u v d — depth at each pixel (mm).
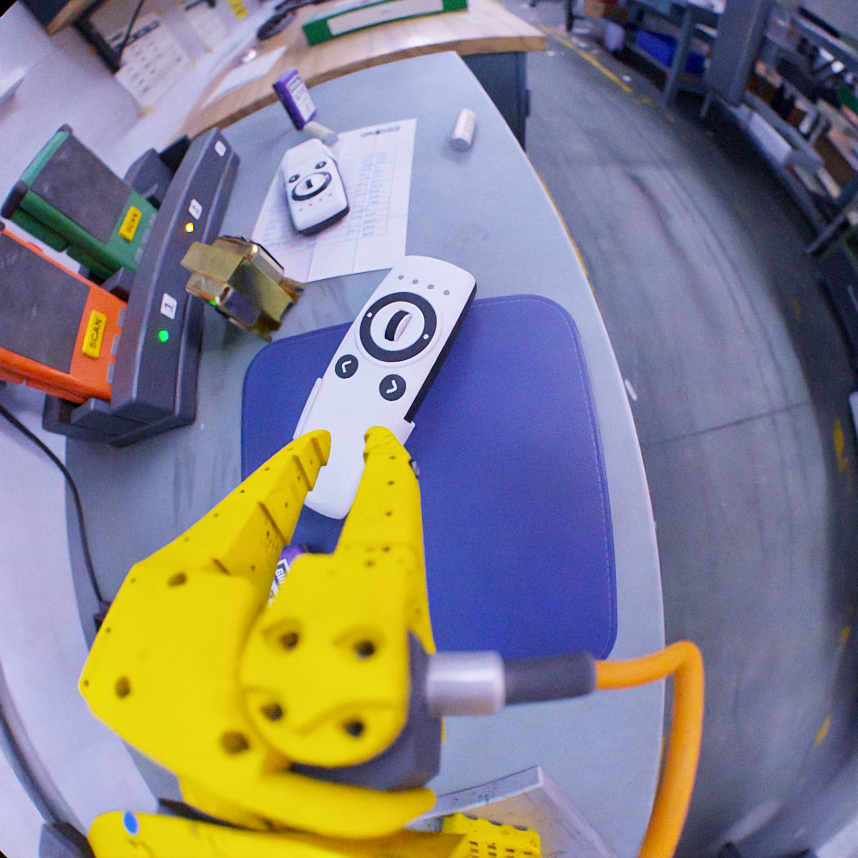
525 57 304
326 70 286
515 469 161
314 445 104
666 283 1079
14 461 156
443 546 159
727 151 1161
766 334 983
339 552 62
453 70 242
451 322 158
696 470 957
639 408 1022
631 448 158
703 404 988
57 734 90
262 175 239
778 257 1020
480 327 175
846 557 748
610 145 1238
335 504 151
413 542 66
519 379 168
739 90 756
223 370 200
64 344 112
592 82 1375
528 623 147
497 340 173
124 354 148
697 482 950
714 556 895
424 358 155
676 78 1027
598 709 135
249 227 224
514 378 168
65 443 228
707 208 1111
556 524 154
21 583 134
